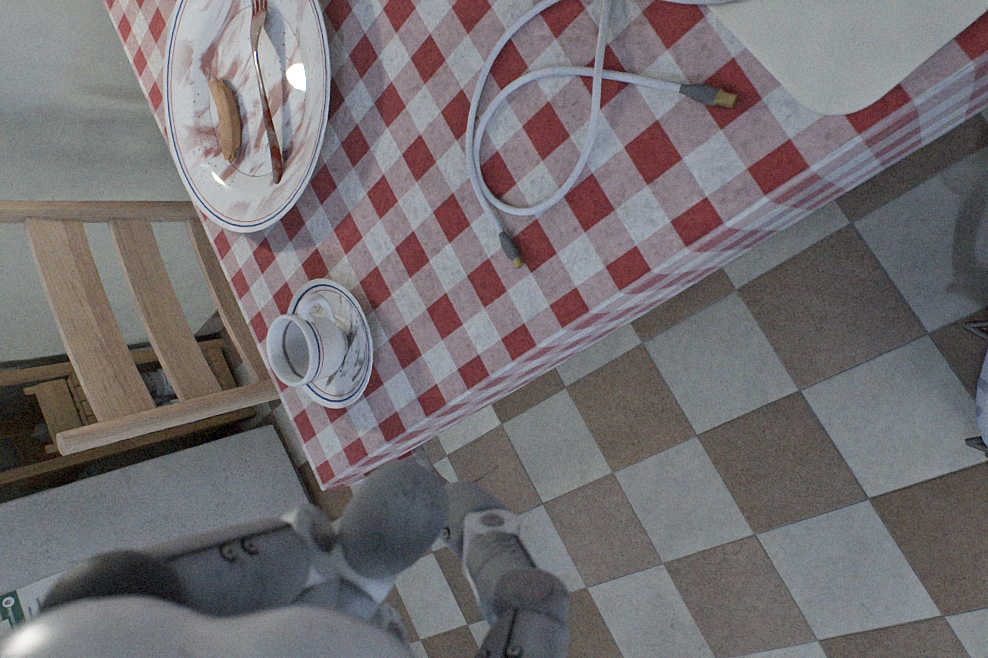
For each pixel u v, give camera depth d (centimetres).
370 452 55.4
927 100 29.3
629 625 128.8
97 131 106.2
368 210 51.4
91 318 79.6
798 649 109.2
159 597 8.9
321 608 8.1
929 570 95.9
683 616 121.3
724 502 113.4
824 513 103.7
